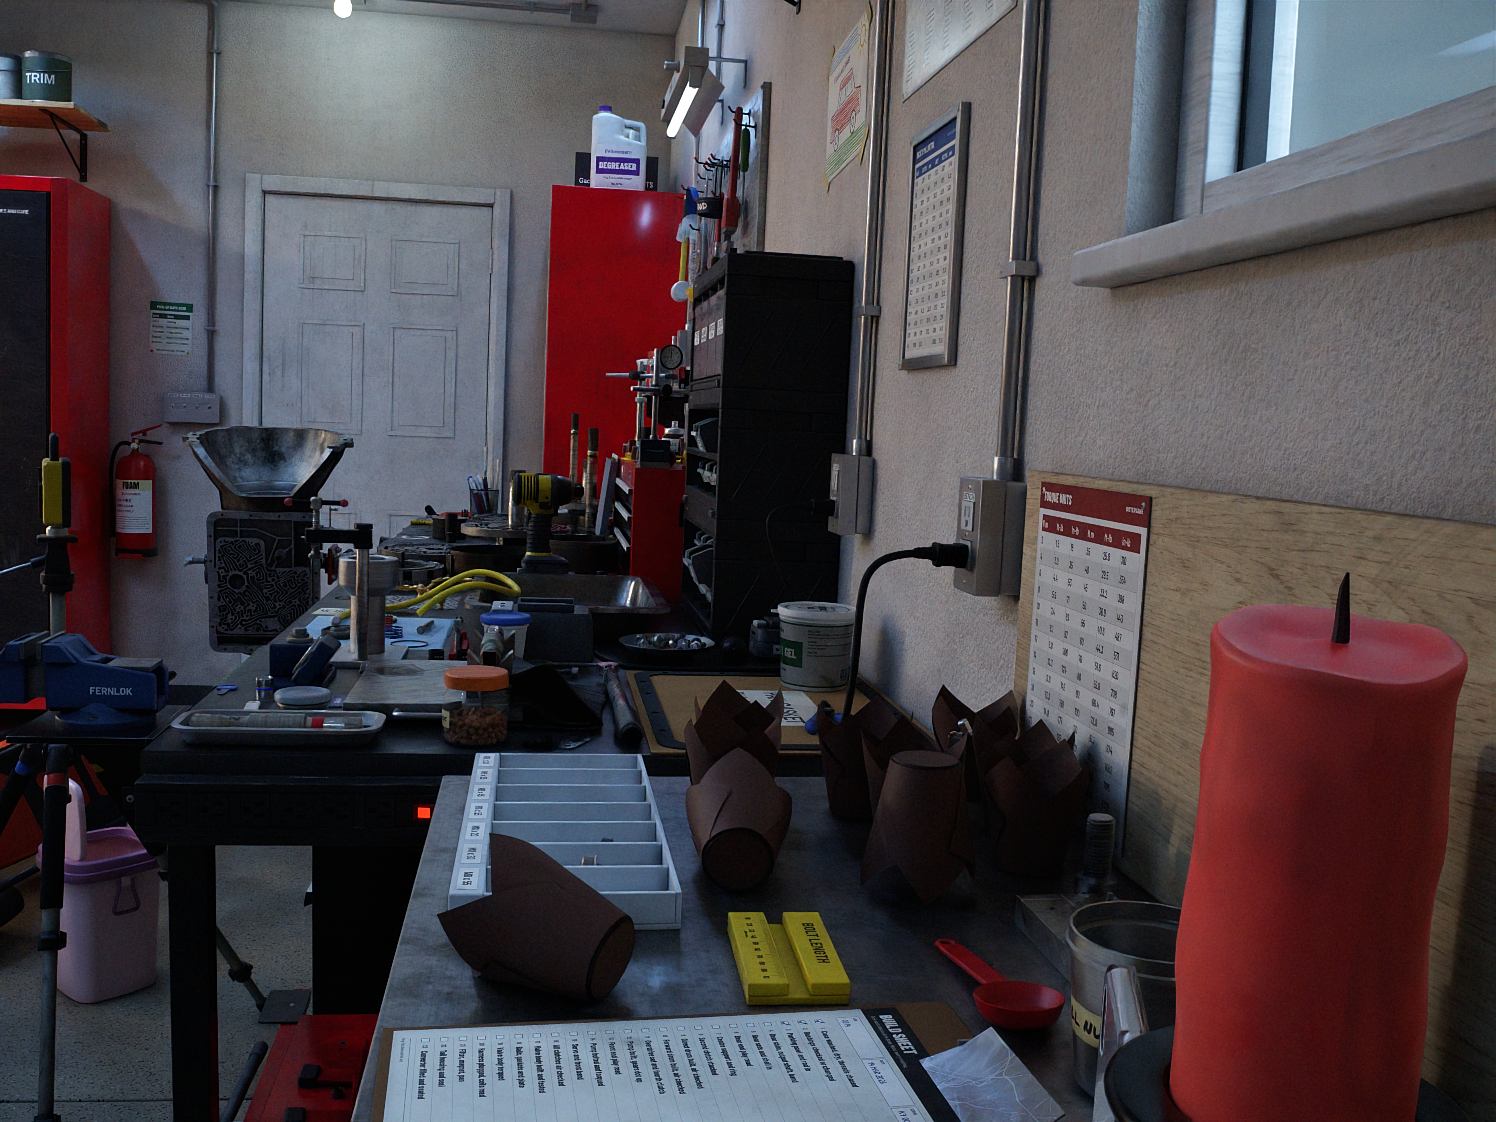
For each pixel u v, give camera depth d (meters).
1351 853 0.152
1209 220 0.867
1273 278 0.851
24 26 4.776
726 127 3.552
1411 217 0.692
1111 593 1.029
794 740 1.473
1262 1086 0.158
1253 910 0.158
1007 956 0.831
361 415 5.125
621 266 4.311
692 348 2.440
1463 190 0.623
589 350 4.325
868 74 1.968
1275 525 0.803
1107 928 0.696
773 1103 0.630
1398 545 0.685
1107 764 1.027
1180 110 1.067
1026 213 1.273
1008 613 1.323
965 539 1.318
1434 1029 0.642
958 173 1.489
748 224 2.986
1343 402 0.772
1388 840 0.151
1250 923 0.158
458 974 0.768
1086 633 1.074
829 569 2.071
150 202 4.917
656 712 1.577
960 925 0.881
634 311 4.333
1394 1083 0.156
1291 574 0.784
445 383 5.164
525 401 5.217
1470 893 0.621
